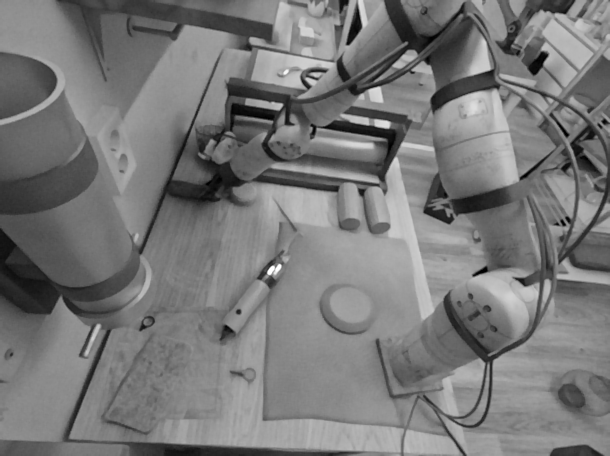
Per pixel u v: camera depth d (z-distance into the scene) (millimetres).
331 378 632
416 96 3231
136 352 603
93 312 350
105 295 326
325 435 573
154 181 800
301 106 604
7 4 328
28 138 187
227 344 641
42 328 444
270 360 634
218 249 770
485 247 466
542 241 387
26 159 193
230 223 823
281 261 720
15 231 233
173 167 938
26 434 437
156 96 747
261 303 705
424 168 2526
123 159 588
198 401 572
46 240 244
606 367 1720
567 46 3036
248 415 572
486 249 466
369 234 876
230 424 560
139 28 583
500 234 429
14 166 192
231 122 855
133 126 647
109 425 531
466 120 400
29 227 230
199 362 611
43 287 367
